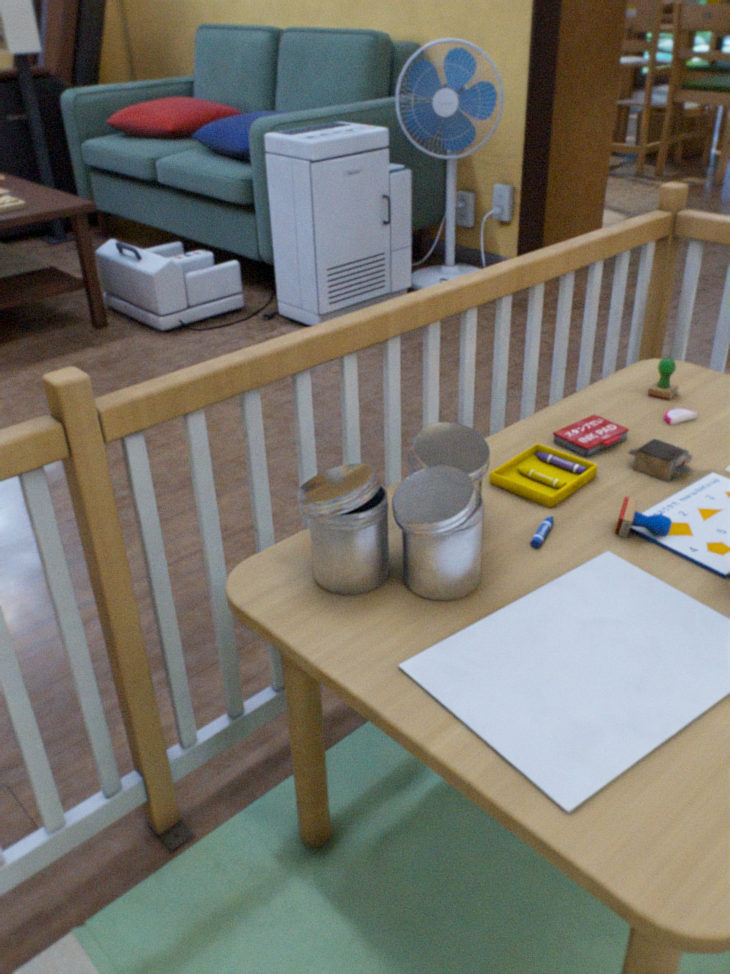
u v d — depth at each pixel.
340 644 0.854
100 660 1.480
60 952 1.034
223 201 3.109
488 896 1.078
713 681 0.790
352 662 0.831
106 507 0.922
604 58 3.196
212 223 3.137
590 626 0.860
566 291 1.378
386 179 2.723
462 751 0.733
